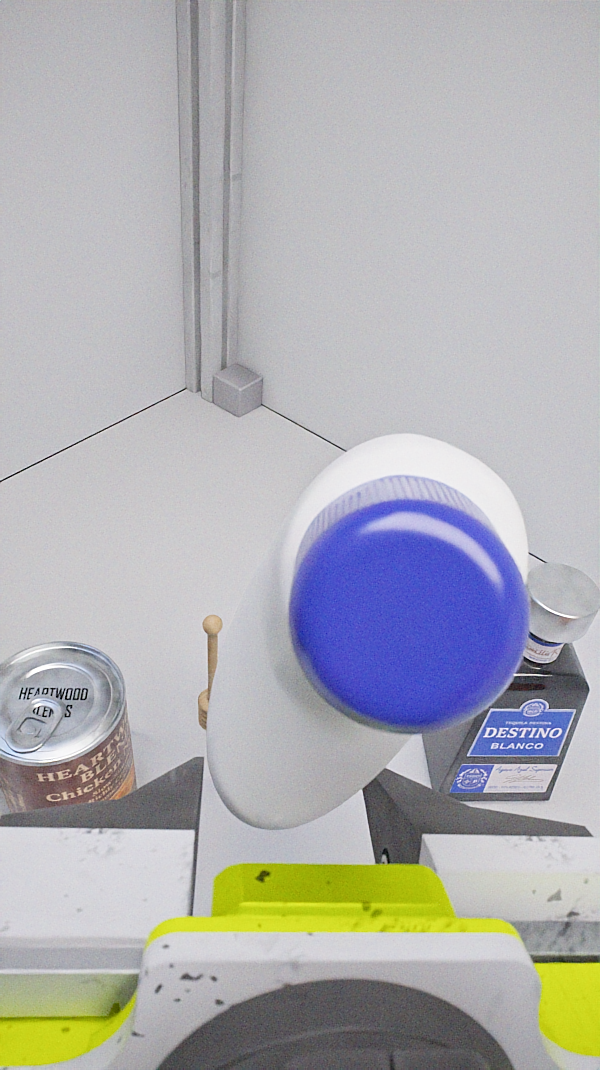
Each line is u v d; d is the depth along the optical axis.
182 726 0.519
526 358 0.588
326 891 0.108
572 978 0.126
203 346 0.769
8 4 0.494
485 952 0.101
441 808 0.164
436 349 0.637
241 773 0.166
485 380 0.621
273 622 0.145
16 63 0.516
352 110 0.578
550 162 0.505
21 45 0.513
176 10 0.589
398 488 0.110
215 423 0.783
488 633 0.095
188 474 0.719
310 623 0.098
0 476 0.684
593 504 0.614
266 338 0.762
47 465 0.709
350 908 0.106
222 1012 0.097
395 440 0.137
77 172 0.593
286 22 0.578
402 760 0.516
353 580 0.096
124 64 0.579
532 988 0.102
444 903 0.110
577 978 0.126
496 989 0.101
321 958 0.098
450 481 0.130
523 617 0.097
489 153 0.528
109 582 0.610
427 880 0.112
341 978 0.097
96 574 0.615
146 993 0.096
